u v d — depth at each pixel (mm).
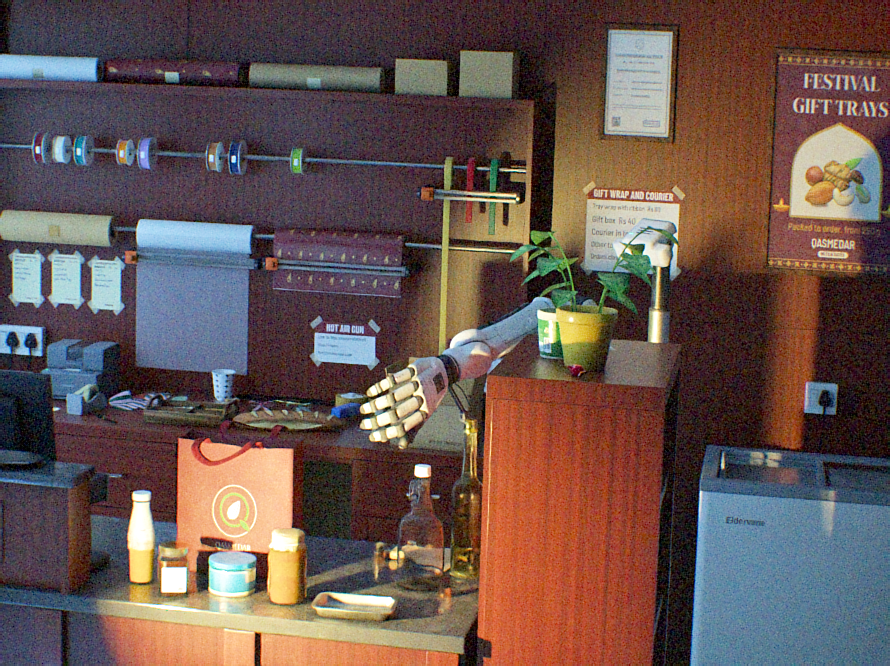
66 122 5947
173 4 5849
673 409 3872
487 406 3398
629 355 3695
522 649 3438
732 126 5542
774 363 5599
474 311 5748
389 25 5717
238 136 5836
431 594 3696
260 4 5792
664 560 3913
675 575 5736
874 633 5050
